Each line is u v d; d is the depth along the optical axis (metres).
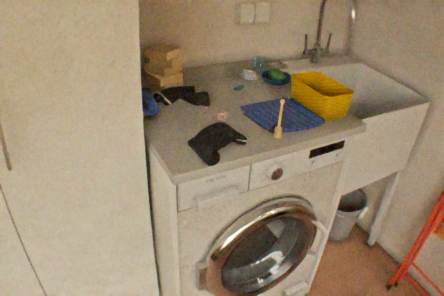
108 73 0.816
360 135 1.214
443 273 1.426
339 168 1.227
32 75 0.728
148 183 1.096
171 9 1.281
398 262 1.733
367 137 1.244
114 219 1.033
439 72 1.315
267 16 1.463
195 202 0.978
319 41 1.576
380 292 1.576
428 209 1.511
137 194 1.028
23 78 0.720
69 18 0.708
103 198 0.979
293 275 1.464
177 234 0.992
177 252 1.029
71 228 0.976
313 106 1.113
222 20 1.398
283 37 1.572
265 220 1.090
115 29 0.772
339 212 1.743
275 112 1.128
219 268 1.106
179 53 1.220
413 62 1.437
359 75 1.712
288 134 1.029
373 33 1.605
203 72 1.394
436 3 1.201
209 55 1.452
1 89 0.702
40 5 0.659
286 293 1.476
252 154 0.936
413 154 1.552
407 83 1.499
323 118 1.097
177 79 1.228
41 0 0.654
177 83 1.259
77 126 0.843
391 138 1.338
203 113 1.111
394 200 1.711
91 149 0.891
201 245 1.085
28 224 0.900
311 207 1.212
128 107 0.884
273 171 1.032
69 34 0.726
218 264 1.095
